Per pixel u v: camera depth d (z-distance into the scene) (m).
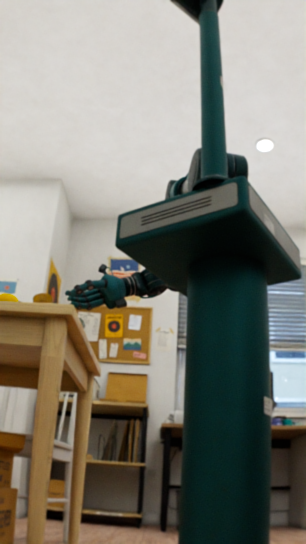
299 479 3.342
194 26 2.622
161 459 3.752
